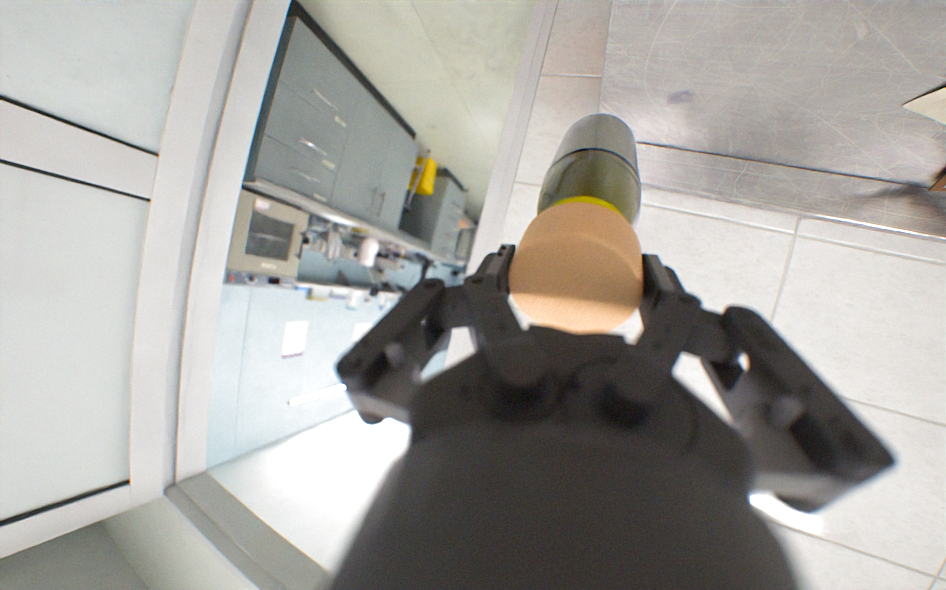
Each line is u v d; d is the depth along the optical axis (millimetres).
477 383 77
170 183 724
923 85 180
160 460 855
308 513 1676
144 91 625
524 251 123
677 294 99
